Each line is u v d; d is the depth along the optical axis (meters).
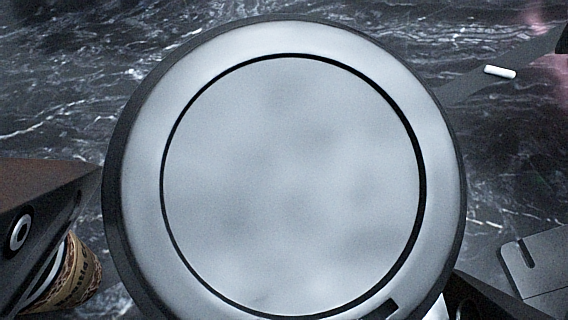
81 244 0.355
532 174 0.436
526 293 0.383
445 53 0.490
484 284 0.113
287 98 0.099
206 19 0.509
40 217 0.075
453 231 0.096
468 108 0.464
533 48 0.492
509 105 0.465
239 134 0.097
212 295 0.089
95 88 0.475
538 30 0.501
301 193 0.098
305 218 0.097
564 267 0.392
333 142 0.100
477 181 0.433
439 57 0.488
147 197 0.091
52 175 0.086
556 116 0.460
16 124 0.459
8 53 0.492
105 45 0.496
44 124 0.459
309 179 0.098
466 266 0.403
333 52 0.100
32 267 0.082
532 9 0.513
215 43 0.098
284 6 0.516
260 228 0.096
